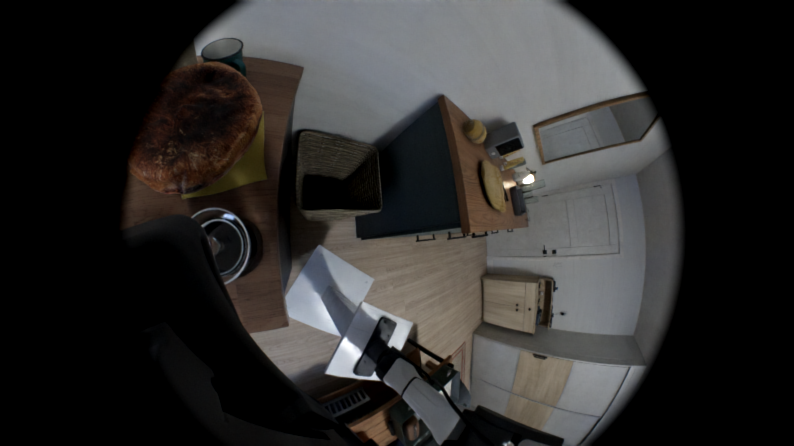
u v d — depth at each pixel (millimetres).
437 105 454
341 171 828
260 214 215
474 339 2067
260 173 214
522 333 1744
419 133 537
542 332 1602
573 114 369
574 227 1451
